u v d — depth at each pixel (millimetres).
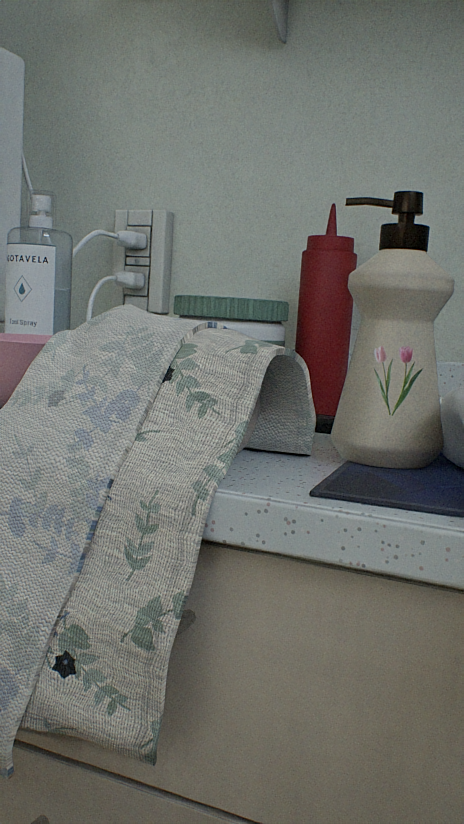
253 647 418
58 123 948
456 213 769
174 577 402
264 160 845
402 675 385
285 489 416
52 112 950
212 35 856
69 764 479
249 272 865
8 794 500
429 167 775
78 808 478
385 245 481
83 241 801
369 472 462
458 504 393
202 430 427
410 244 474
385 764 393
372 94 791
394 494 407
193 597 430
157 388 443
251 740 424
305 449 509
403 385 470
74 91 934
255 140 847
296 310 847
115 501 421
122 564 415
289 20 819
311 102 818
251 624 417
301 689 408
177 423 433
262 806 425
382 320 476
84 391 459
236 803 431
